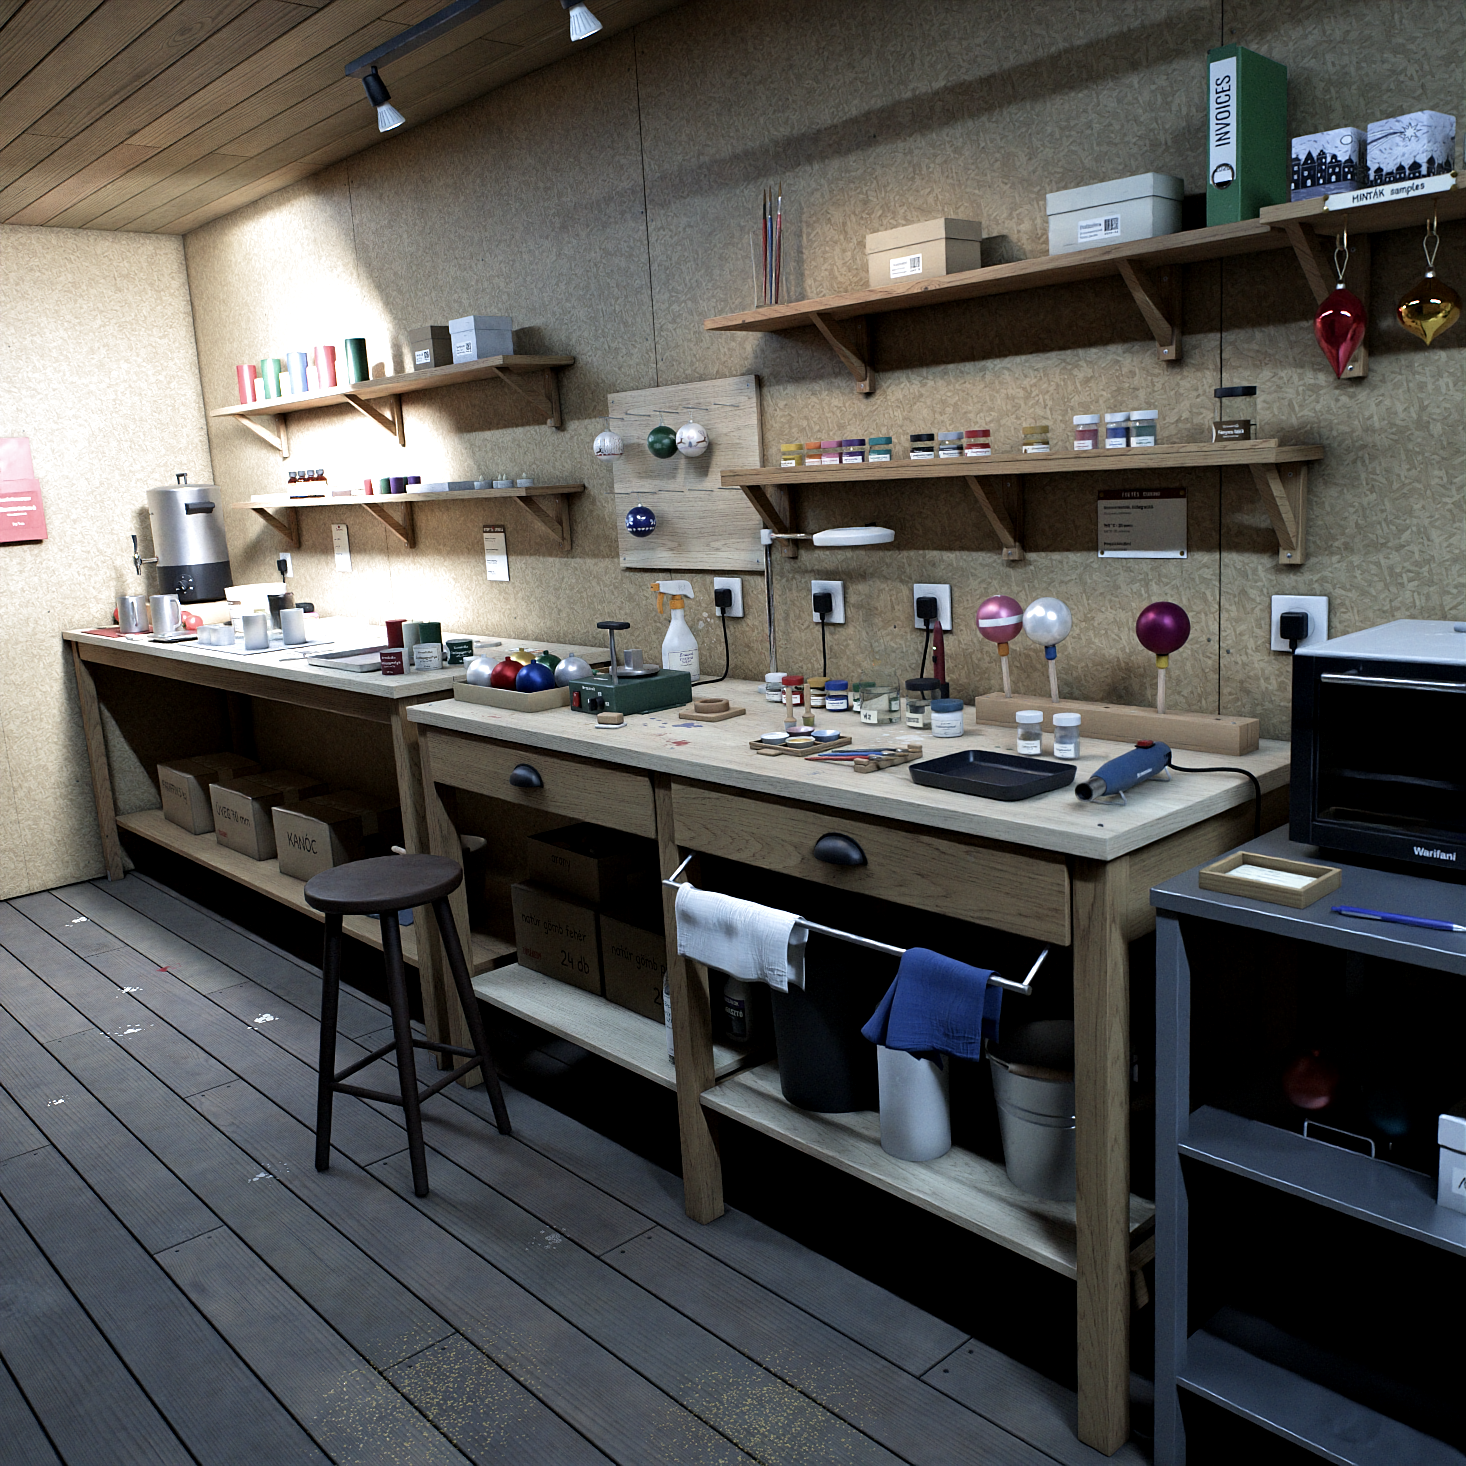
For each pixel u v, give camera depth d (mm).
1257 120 1785
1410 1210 1443
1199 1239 1888
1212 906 1515
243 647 3721
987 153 2233
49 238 4457
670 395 2915
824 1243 2286
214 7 2554
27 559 4511
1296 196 1667
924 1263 2212
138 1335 2138
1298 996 2005
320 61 2919
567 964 2844
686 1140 2354
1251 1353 1705
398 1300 2194
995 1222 1876
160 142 3493
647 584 3110
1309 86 1833
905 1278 2174
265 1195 2549
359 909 2438
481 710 2719
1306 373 1905
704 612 2976
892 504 2519
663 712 2573
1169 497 2094
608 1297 2171
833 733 2200
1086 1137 1695
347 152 3724
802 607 2744
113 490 4676
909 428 2457
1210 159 1786
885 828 1855
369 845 3761
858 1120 2191
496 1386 1971
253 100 3175
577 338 3147
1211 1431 1793
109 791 4703
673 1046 2416
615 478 3108
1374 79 1770
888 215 2409
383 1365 2032
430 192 3507
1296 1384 1644
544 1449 1836
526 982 2881
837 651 2692
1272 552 1988
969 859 1752
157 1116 2903
